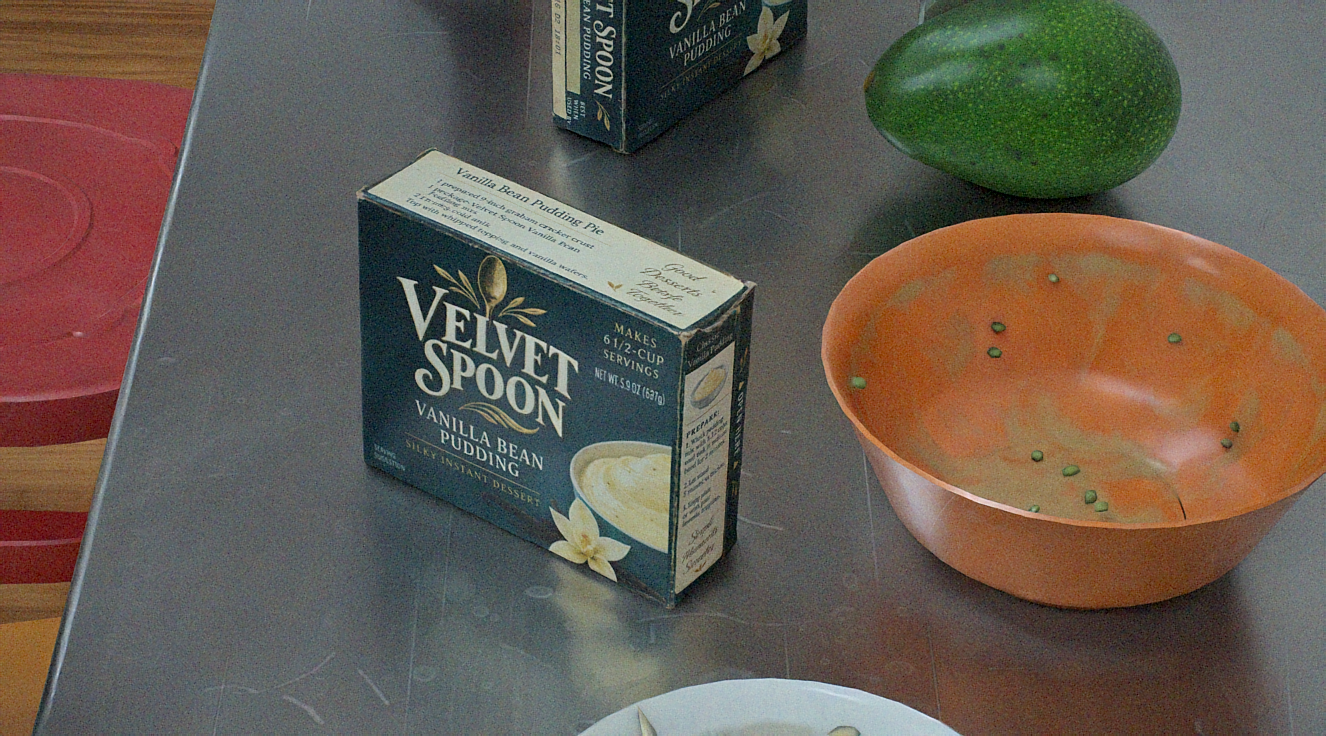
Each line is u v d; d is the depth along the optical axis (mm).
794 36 1009
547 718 724
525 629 751
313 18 1020
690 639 749
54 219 1420
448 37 1011
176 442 815
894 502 752
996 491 790
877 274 789
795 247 904
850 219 918
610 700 730
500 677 736
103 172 1457
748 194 929
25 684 975
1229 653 749
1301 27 1028
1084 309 815
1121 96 886
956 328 809
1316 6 1041
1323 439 746
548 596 763
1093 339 816
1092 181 902
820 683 658
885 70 910
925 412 803
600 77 934
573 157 946
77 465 2024
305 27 1014
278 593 762
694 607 760
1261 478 776
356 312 870
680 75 953
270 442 816
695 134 960
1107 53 885
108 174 1455
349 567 771
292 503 793
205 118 961
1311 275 897
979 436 807
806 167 944
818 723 659
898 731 653
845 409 733
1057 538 706
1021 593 738
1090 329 816
